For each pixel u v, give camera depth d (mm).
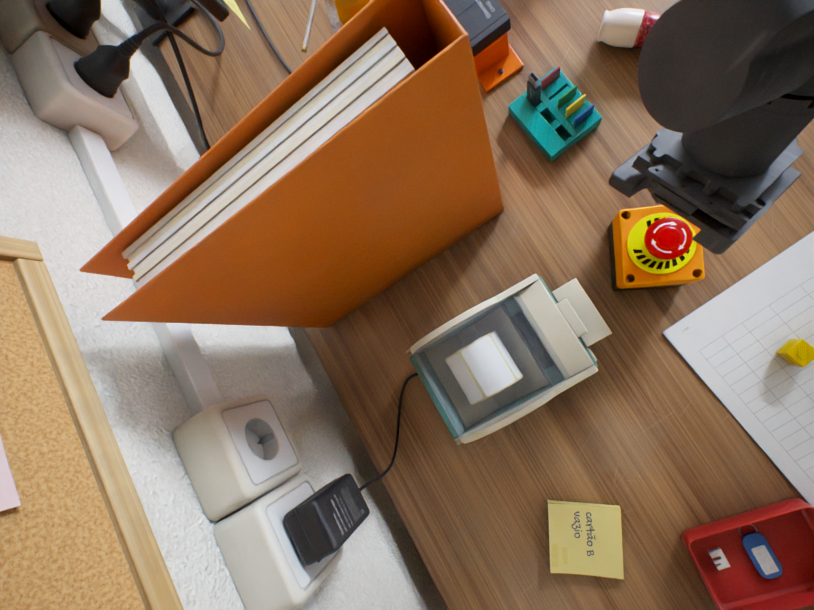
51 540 229
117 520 259
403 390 538
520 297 440
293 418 505
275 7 622
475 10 473
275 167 254
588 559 467
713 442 446
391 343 549
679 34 193
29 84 408
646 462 462
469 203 432
